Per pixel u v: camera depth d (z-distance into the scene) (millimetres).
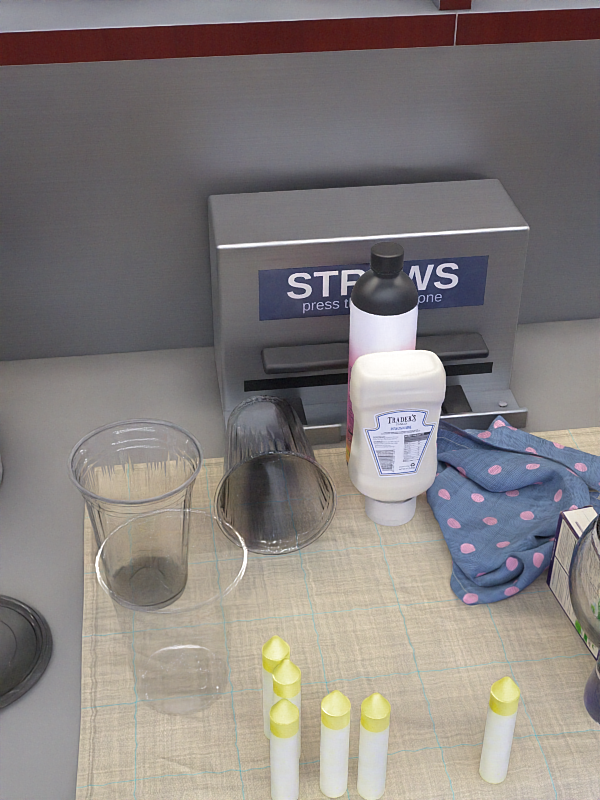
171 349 1168
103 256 1099
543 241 1155
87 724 790
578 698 809
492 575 885
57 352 1152
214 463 1019
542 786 750
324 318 1030
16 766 764
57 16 753
